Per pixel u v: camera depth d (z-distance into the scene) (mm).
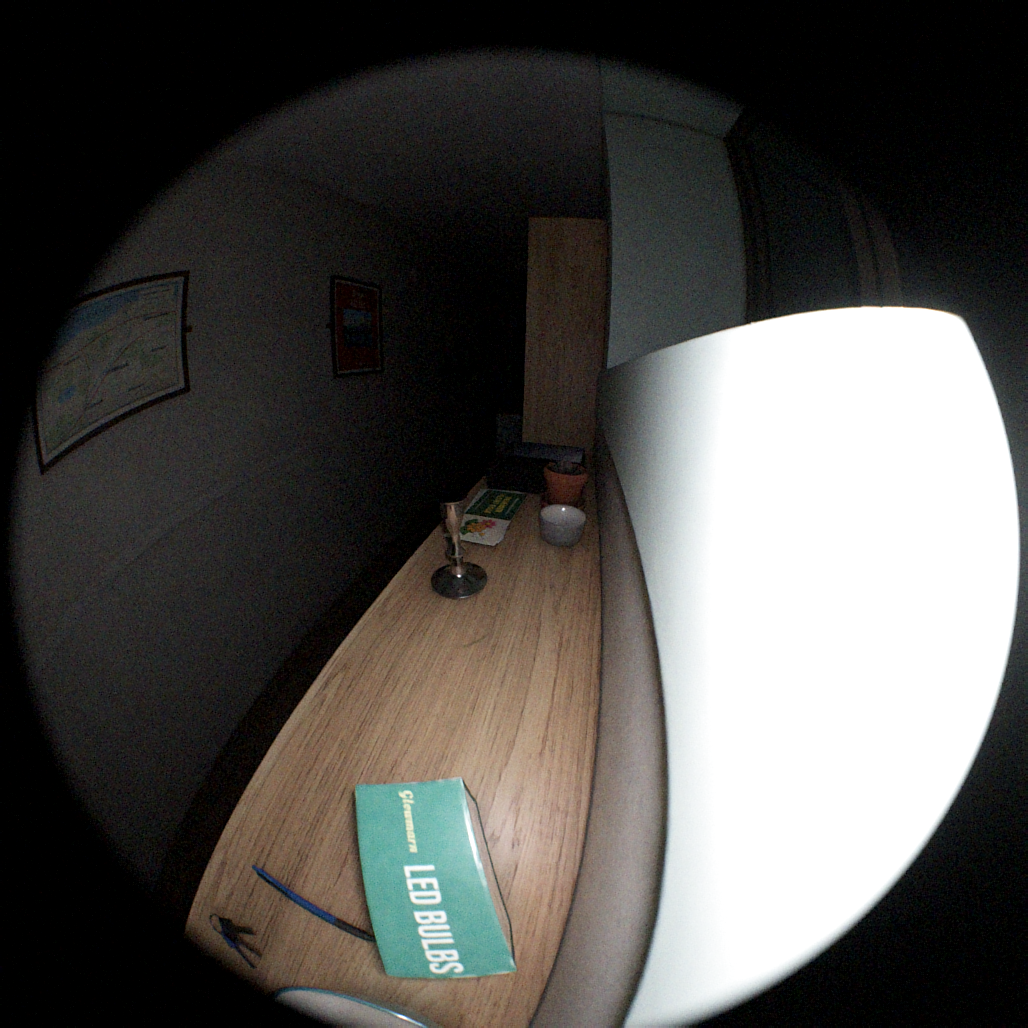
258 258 450
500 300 3313
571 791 202
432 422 2408
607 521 495
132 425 297
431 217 1045
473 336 2792
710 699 64
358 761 211
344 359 1221
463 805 116
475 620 382
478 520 599
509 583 447
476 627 372
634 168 266
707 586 82
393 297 1390
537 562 493
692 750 63
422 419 2231
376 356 1462
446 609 397
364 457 1643
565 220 583
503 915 84
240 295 491
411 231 1194
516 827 174
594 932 62
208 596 733
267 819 129
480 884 78
